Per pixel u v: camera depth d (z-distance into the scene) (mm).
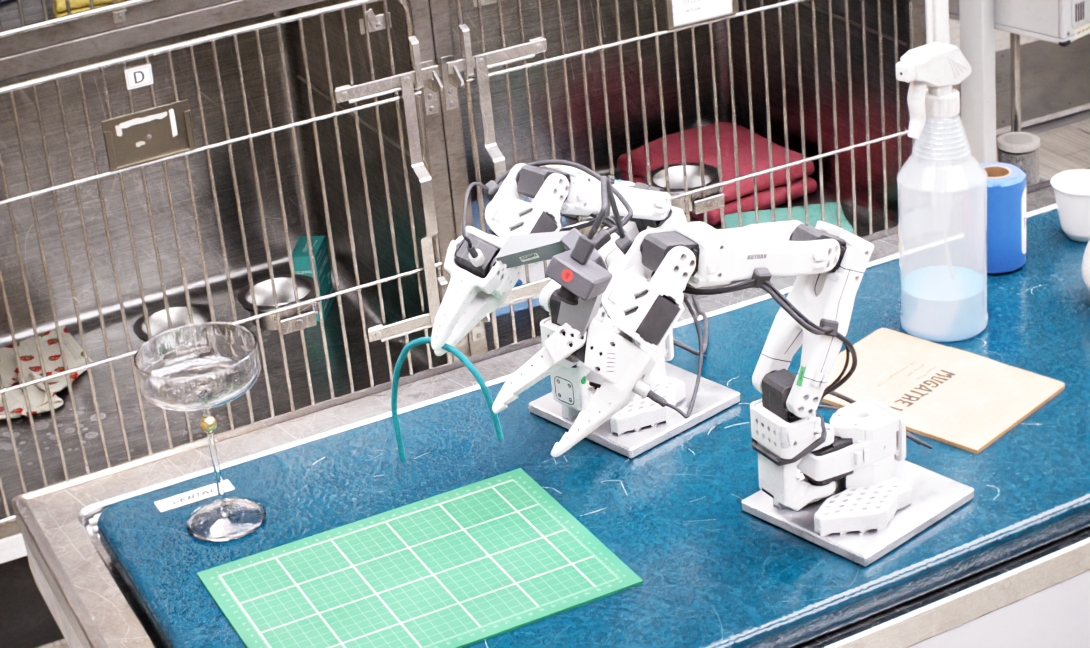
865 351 1923
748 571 1611
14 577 3287
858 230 3933
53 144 3742
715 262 1490
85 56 2988
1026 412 1786
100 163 3798
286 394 3537
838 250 1548
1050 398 1810
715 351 1963
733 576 1607
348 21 3543
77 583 1746
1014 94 4236
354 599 1626
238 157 3921
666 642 1534
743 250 1502
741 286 1509
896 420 1643
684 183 3531
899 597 1590
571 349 1482
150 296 3936
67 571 1766
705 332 1991
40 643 3351
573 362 1521
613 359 1475
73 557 1787
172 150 3085
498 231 1685
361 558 1681
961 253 1893
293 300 3407
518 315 3734
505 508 1732
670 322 1477
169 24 3030
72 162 3021
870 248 1560
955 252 1892
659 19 4235
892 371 1881
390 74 3422
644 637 1543
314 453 1857
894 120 3827
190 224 3925
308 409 1995
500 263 1661
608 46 3361
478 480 1784
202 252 3169
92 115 3757
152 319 3315
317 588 1646
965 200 1872
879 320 1989
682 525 1684
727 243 1492
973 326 1930
